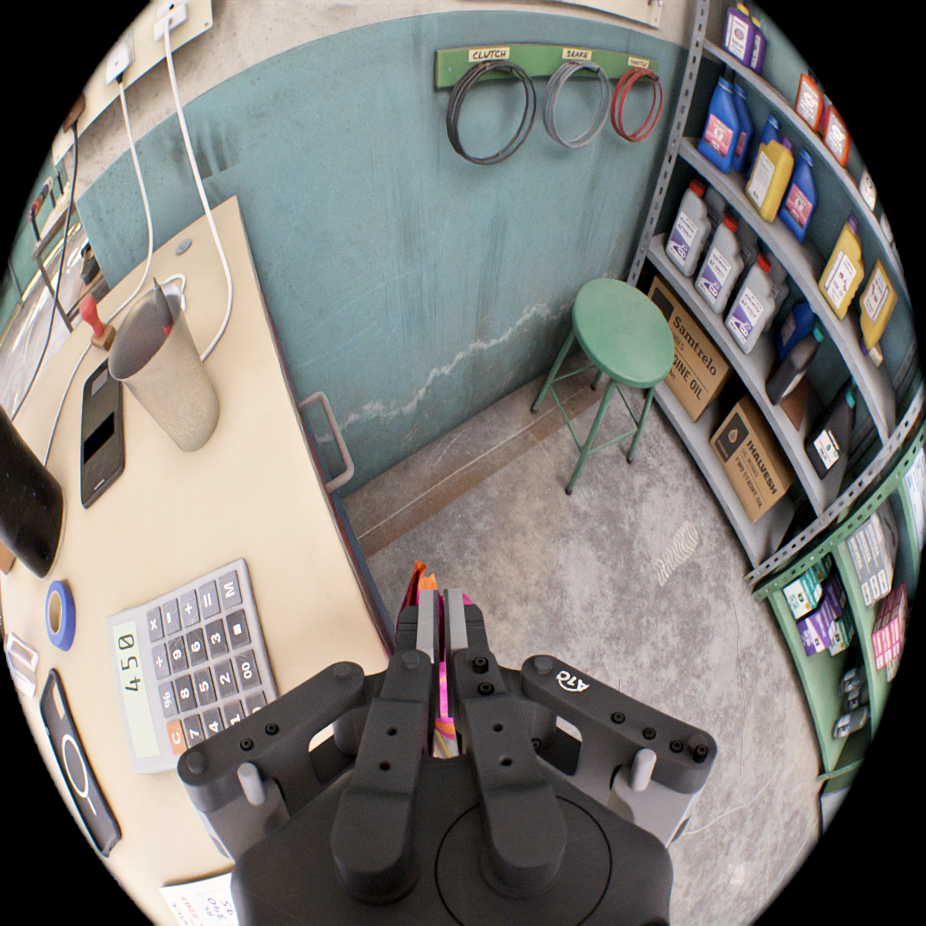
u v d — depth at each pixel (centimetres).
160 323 25.8
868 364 56.0
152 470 29.4
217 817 5.8
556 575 118.9
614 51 61.2
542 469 132.5
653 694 103.6
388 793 6.1
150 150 34.0
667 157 88.3
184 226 46.3
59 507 25.6
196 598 24.2
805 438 86.3
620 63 62.7
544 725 9.9
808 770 80.8
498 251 92.0
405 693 9.6
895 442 44.0
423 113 57.4
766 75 58.6
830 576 92.3
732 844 77.0
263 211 54.1
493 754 7.1
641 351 94.9
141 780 18.6
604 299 101.5
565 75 57.6
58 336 165.3
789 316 91.9
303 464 30.0
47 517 23.1
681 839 82.4
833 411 70.4
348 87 47.4
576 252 108.2
